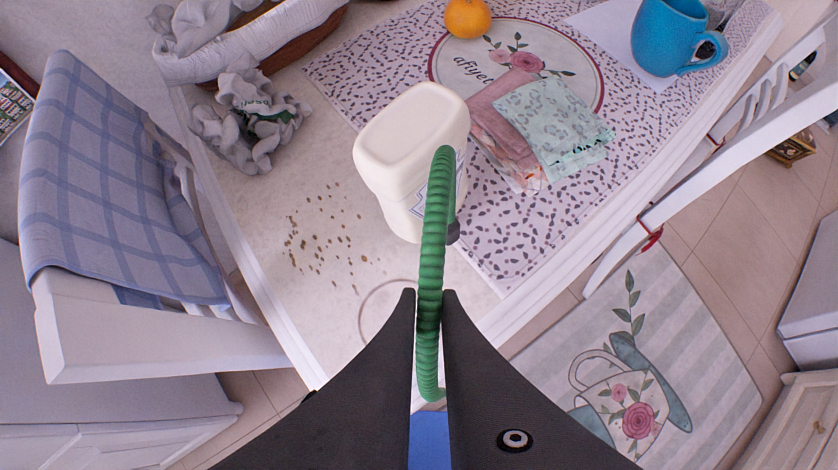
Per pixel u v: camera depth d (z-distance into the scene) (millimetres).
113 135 333
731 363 874
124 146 349
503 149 334
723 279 986
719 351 896
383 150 188
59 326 139
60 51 268
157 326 226
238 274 1072
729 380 854
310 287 314
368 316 301
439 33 423
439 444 887
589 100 369
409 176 190
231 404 893
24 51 264
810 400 598
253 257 329
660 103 364
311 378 295
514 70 379
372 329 297
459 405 51
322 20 374
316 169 359
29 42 263
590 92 373
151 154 411
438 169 100
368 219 334
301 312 306
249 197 354
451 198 176
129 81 436
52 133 226
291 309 308
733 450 763
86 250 207
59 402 349
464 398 51
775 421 675
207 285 350
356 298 308
